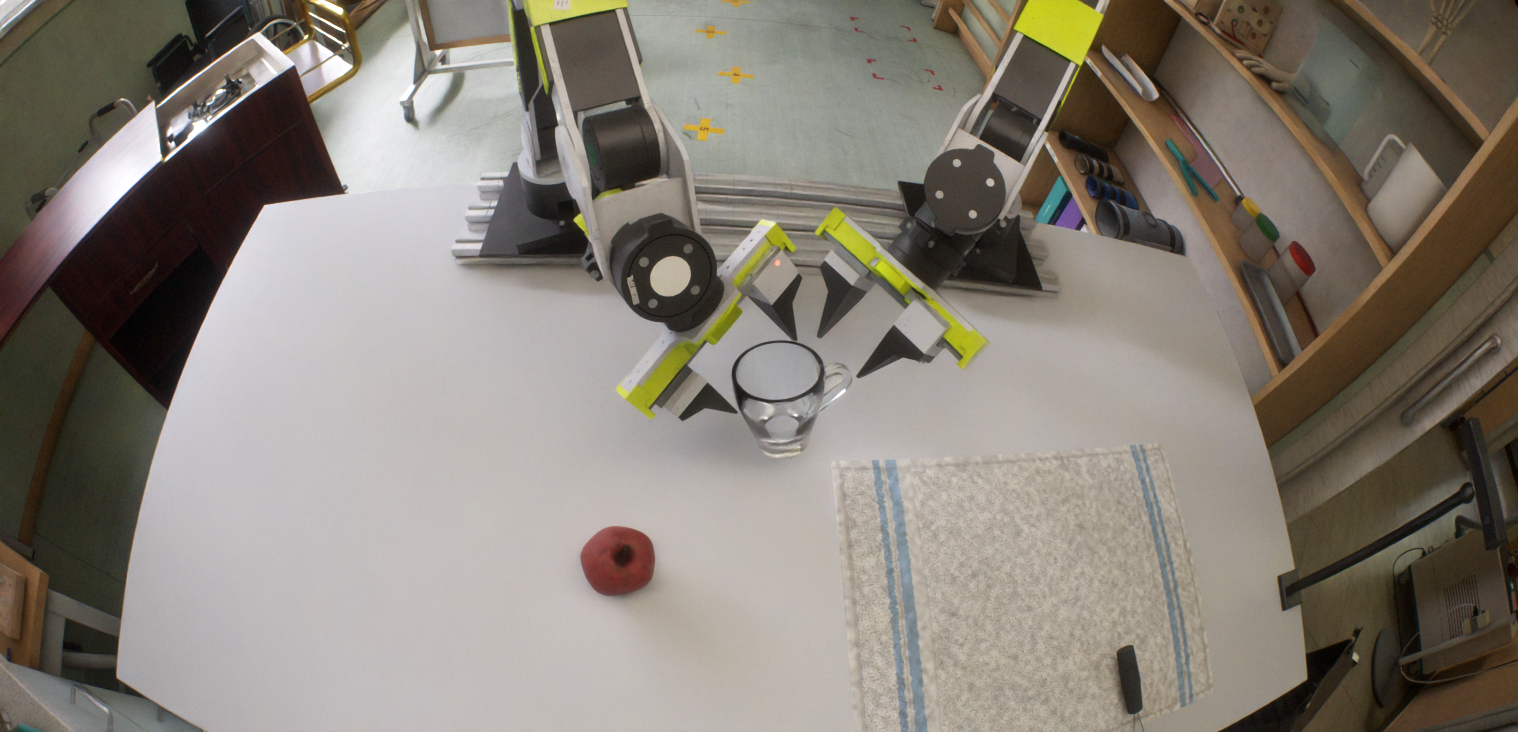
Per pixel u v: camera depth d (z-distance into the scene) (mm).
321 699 445
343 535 542
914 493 625
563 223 708
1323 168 585
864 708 506
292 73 957
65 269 626
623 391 475
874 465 638
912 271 484
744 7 2756
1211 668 521
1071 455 663
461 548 556
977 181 397
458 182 1897
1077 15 402
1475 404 1611
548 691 494
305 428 598
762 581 570
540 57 358
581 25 358
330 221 770
